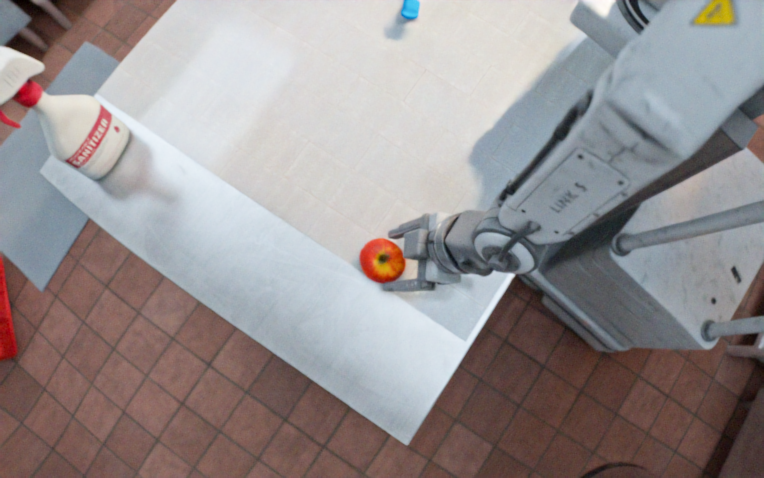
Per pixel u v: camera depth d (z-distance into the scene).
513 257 0.401
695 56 0.198
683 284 0.970
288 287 0.675
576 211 0.329
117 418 1.478
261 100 0.725
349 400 0.648
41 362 1.501
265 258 0.682
